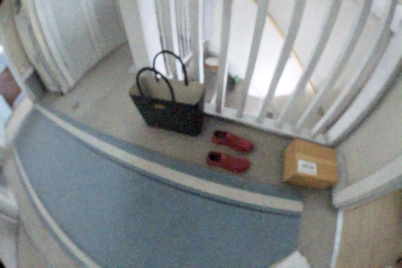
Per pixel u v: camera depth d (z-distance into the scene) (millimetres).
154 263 380
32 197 382
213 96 1154
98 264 321
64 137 654
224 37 434
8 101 770
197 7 364
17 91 967
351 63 971
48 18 392
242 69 1540
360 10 179
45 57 555
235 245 440
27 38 361
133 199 518
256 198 541
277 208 516
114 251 379
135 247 406
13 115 782
